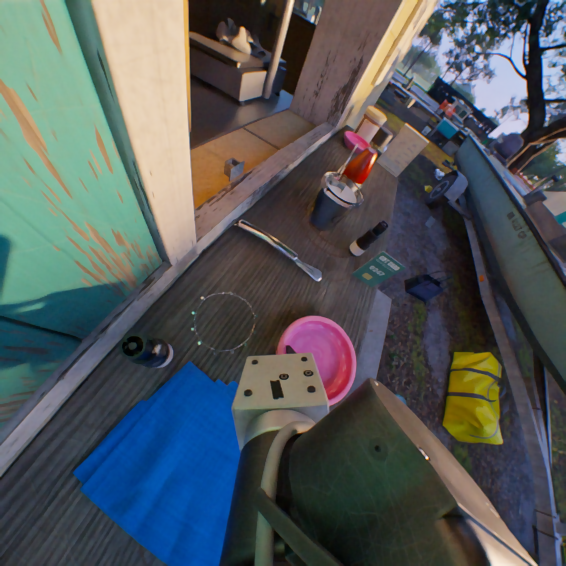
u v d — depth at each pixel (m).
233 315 0.267
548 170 20.705
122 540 0.139
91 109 0.078
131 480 0.155
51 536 0.123
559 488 1.500
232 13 1.184
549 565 0.781
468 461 1.287
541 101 5.150
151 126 0.103
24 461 0.137
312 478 0.057
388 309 1.657
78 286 0.132
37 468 0.139
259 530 0.054
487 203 2.052
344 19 0.408
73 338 0.155
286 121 0.585
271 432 0.102
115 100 0.081
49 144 0.072
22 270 0.090
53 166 0.078
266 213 0.369
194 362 0.227
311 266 0.342
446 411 1.378
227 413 0.207
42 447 0.146
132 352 0.150
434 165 4.559
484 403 1.200
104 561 0.128
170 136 0.119
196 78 0.537
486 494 1.214
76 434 0.160
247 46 0.480
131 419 0.179
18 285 0.092
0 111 0.053
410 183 3.212
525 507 1.274
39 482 0.136
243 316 0.271
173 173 0.144
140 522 0.140
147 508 0.147
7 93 0.052
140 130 0.099
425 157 4.573
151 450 0.172
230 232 0.323
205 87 0.526
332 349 0.285
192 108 0.452
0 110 0.053
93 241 0.124
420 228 2.560
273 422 0.109
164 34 0.076
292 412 0.118
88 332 0.168
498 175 1.982
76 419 0.165
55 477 0.141
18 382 0.119
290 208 0.398
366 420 0.057
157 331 0.226
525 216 1.473
